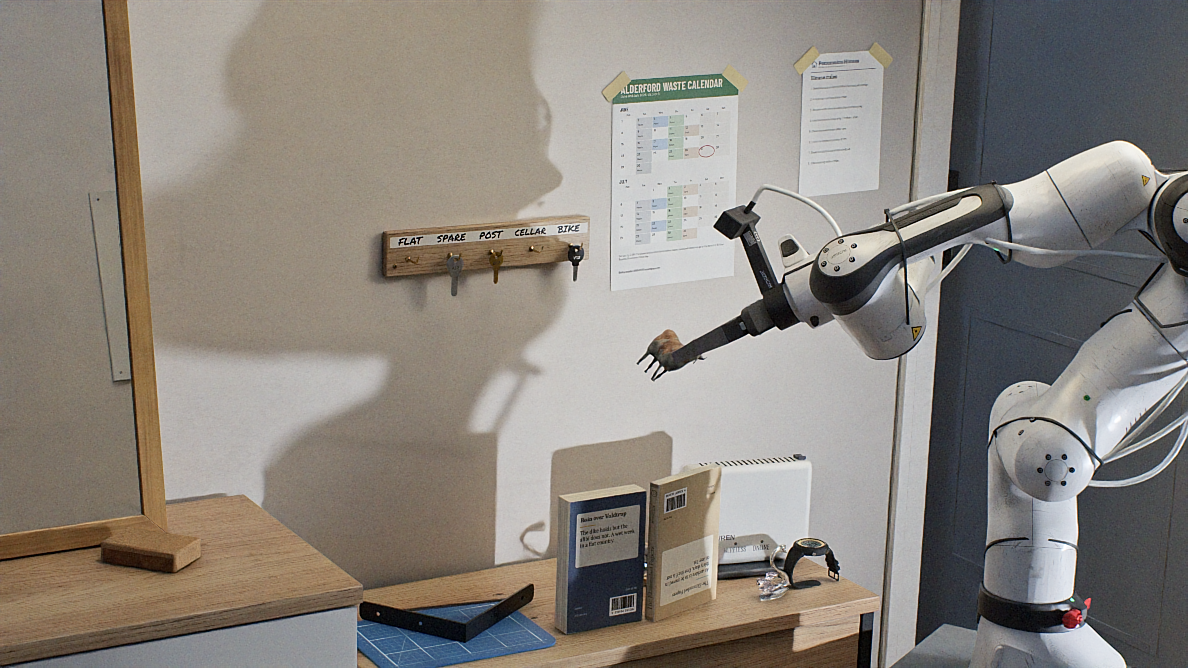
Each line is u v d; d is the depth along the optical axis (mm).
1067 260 2511
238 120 2589
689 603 2775
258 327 2663
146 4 2497
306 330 2699
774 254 3060
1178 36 3894
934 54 3113
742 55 2955
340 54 2639
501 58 2758
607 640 2659
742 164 2996
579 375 2931
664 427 3027
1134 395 2469
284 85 2610
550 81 2804
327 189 2671
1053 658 2531
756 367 3089
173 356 2613
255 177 2617
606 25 2830
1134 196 2463
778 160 3027
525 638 2648
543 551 2965
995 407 2597
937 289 3222
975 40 4383
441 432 2836
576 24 2805
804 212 3072
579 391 2937
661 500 2691
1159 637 4082
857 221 3127
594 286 2912
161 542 2422
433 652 2594
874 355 2572
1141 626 4122
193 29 2533
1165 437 4018
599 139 2863
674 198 2947
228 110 2579
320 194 2667
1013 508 2563
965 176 4451
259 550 2479
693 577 2772
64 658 2212
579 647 2634
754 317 2627
